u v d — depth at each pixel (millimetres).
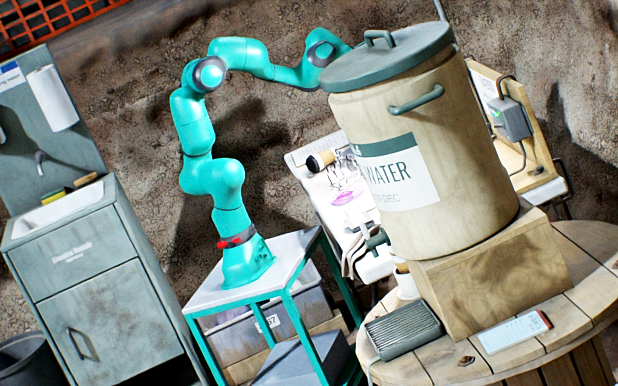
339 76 2808
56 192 4978
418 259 2911
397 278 3257
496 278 2889
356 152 2896
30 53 4901
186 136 4097
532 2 5250
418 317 3065
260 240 4216
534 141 3494
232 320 4911
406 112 2767
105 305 4751
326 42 4256
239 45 4121
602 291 2851
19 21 6113
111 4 6214
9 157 4981
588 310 2795
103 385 4824
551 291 2919
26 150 4986
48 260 4676
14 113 4944
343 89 2791
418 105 2719
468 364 2788
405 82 2758
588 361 2992
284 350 4465
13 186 5011
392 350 2953
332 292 5497
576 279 2961
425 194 2833
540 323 2814
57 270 4690
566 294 2910
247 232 4184
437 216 2846
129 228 4698
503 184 2901
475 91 3926
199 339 4178
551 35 5124
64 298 4719
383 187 2876
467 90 2853
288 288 4038
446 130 2801
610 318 2782
